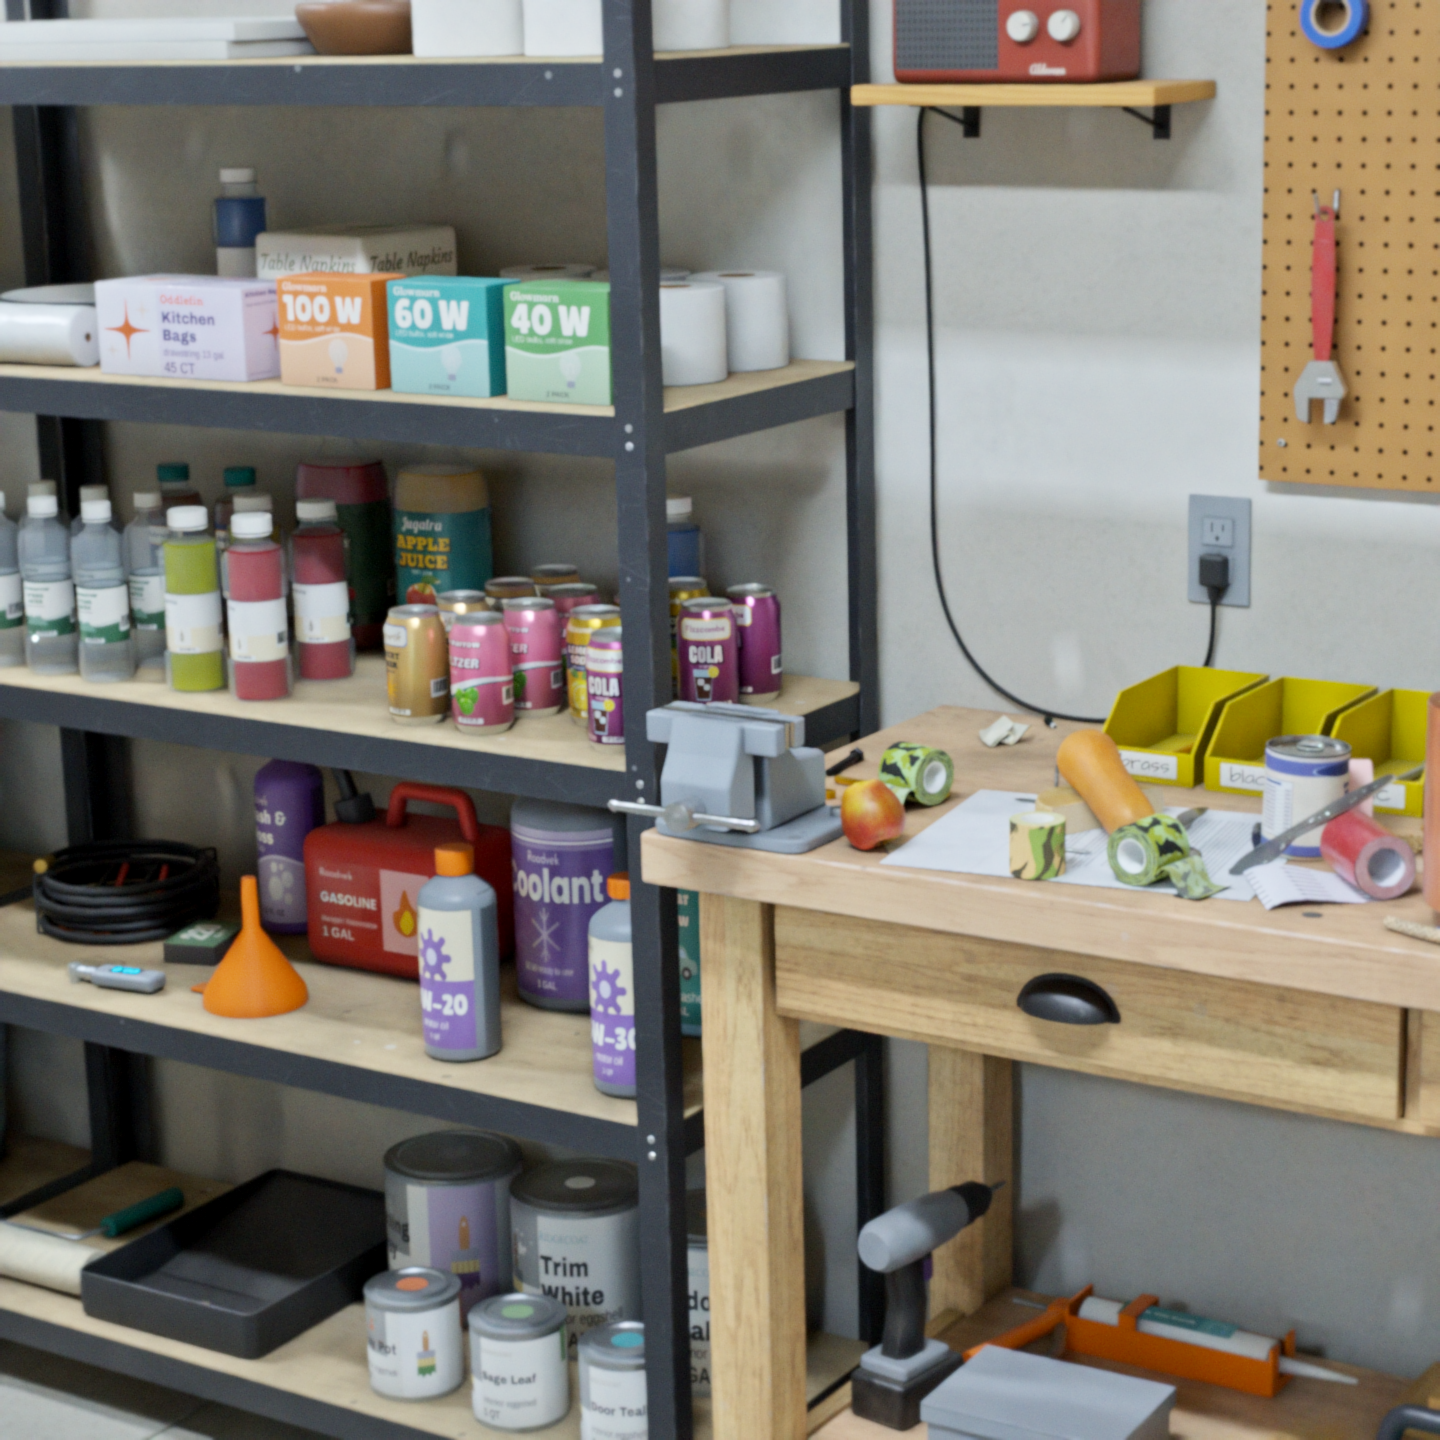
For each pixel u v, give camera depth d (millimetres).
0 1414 3798
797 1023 3043
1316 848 2806
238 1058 3509
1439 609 3109
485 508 3603
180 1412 3792
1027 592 3360
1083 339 3260
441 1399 3540
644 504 3036
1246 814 2966
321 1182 4044
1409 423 3061
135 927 3850
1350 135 3031
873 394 3384
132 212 3949
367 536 3667
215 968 3749
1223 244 3151
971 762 3190
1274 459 3147
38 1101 4404
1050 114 3225
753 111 3418
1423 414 3051
